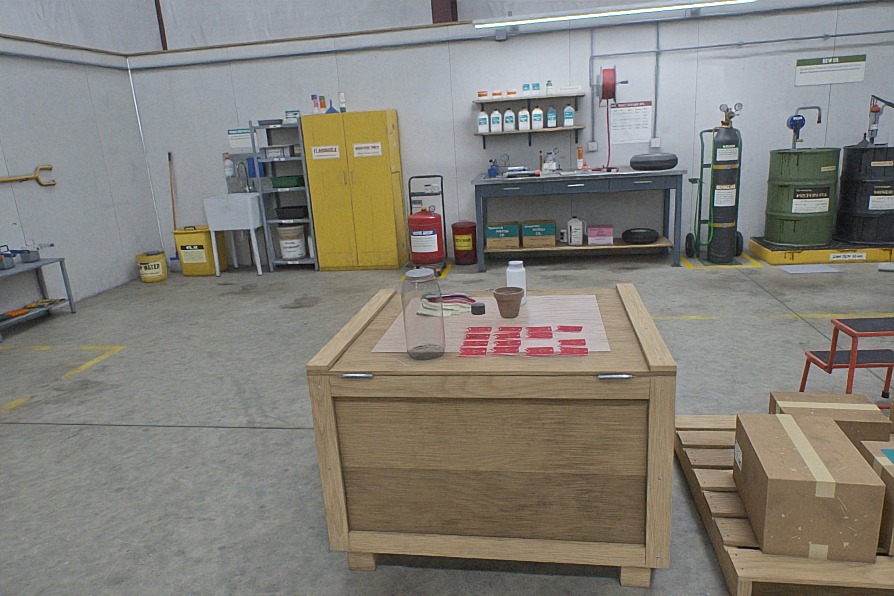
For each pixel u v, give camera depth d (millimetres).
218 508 2457
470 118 6409
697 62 5928
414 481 1923
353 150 6232
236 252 7117
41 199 5636
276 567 2095
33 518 2474
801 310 4359
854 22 5630
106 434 3167
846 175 5613
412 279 1812
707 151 6130
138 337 4767
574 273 5848
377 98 6507
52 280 5743
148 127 7006
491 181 5858
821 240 5600
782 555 1821
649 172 5606
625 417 1752
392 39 6320
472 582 1966
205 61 6659
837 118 5865
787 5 5679
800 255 5595
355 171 6288
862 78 5738
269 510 2421
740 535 1919
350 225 6455
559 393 1745
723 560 1905
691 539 2096
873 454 1882
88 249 6199
